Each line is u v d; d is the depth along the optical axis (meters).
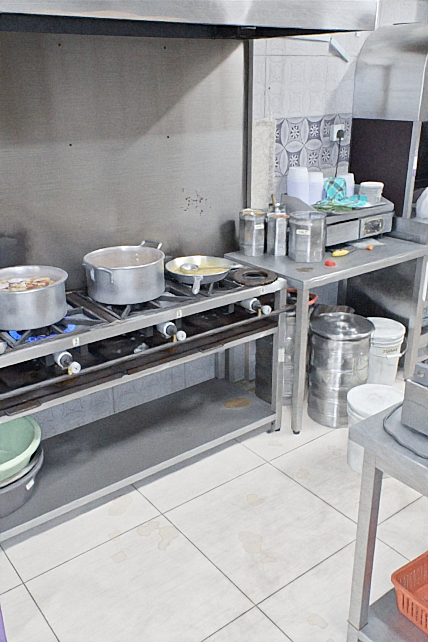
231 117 3.066
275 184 3.332
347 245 3.383
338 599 2.158
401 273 3.574
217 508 2.608
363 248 3.316
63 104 2.531
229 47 2.938
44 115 2.496
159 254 2.720
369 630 1.780
